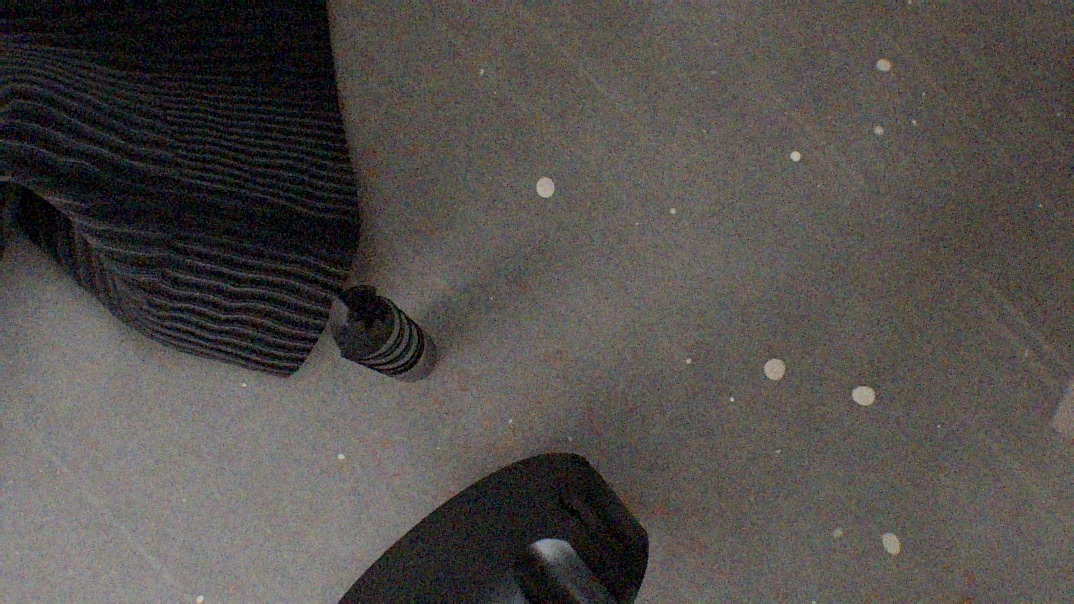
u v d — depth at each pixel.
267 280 0.416
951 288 0.437
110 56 0.429
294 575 0.434
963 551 0.435
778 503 0.435
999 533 0.435
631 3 0.439
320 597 0.434
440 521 0.416
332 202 0.420
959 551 0.435
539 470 0.404
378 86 0.438
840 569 0.434
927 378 0.436
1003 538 0.435
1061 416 0.347
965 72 0.439
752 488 0.435
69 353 0.436
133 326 0.424
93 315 0.436
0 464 0.435
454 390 0.436
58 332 0.436
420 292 0.437
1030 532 0.435
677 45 0.439
